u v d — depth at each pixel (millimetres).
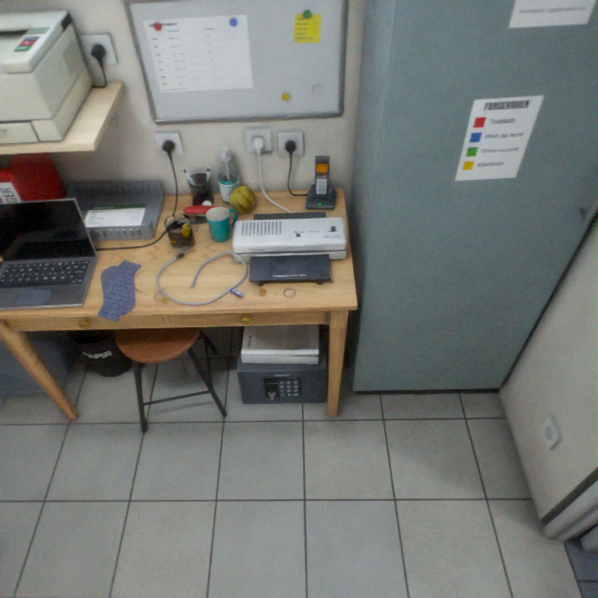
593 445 1400
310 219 1603
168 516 1819
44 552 1760
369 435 1983
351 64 1507
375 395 2101
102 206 1842
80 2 1389
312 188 1767
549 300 1627
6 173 1478
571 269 1491
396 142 1169
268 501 1834
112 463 1967
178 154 1739
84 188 1848
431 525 1747
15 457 2007
